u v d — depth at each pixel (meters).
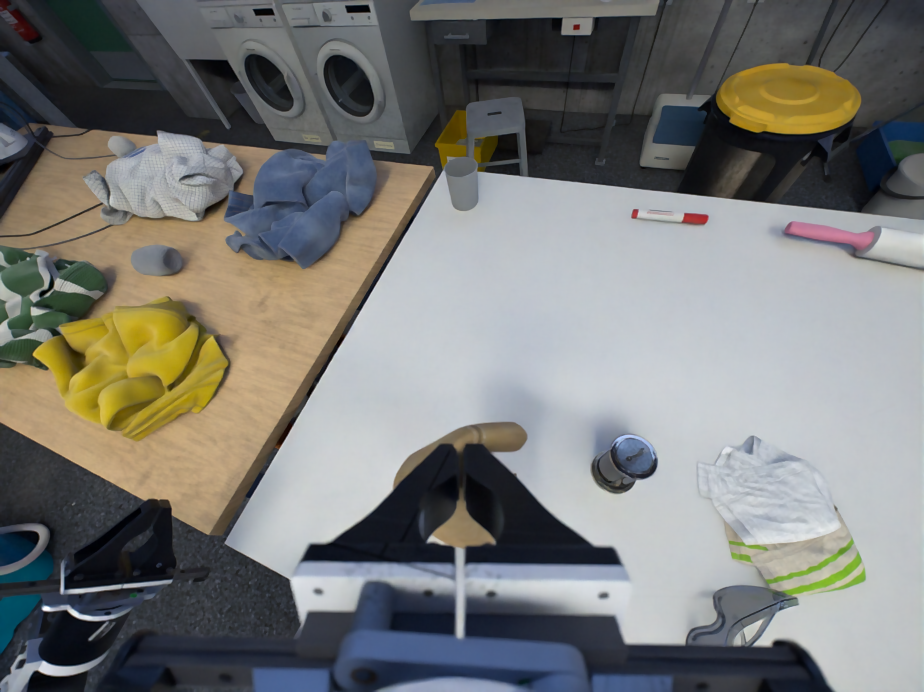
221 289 0.768
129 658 0.088
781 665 0.086
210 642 0.091
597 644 0.085
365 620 0.079
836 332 0.542
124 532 0.341
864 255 0.584
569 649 0.075
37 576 1.307
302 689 0.082
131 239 0.905
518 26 2.177
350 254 0.771
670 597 0.409
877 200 1.625
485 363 0.593
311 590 0.090
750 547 0.415
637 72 2.163
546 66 2.302
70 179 1.111
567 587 0.088
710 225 0.681
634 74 2.176
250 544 0.497
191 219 0.898
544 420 0.532
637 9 1.505
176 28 2.359
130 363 0.603
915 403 0.478
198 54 2.480
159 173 0.841
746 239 0.653
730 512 0.434
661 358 0.557
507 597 0.090
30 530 1.442
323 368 1.167
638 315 0.602
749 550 0.413
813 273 0.599
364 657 0.071
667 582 0.416
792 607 0.391
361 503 0.506
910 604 0.380
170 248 0.786
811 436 0.474
